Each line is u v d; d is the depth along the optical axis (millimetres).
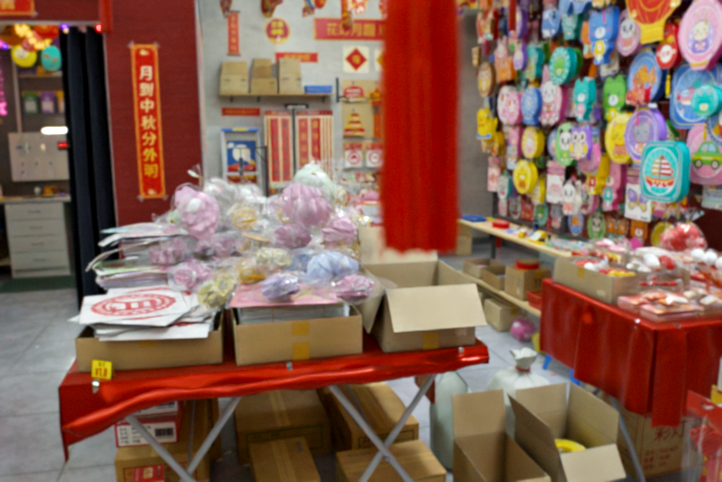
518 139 4129
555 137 3777
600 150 3483
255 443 2335
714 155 2482
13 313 4786
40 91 6230
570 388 2364
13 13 3990
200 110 4394
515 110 4030
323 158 6882
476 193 7618
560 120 3684
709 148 2507
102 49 4493
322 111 6790
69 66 4248
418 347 1818
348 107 7037
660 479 2384
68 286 5650
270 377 1683
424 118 404
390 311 1725
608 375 2242
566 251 3427
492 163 4699
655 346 2003
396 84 408
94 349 1648
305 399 2822
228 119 6754
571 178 3643
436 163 414
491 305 4356
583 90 3279
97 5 4109
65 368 3627
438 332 1823
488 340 4082
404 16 395
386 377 1729
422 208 418
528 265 3949
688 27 2578
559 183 3790
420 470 2134
